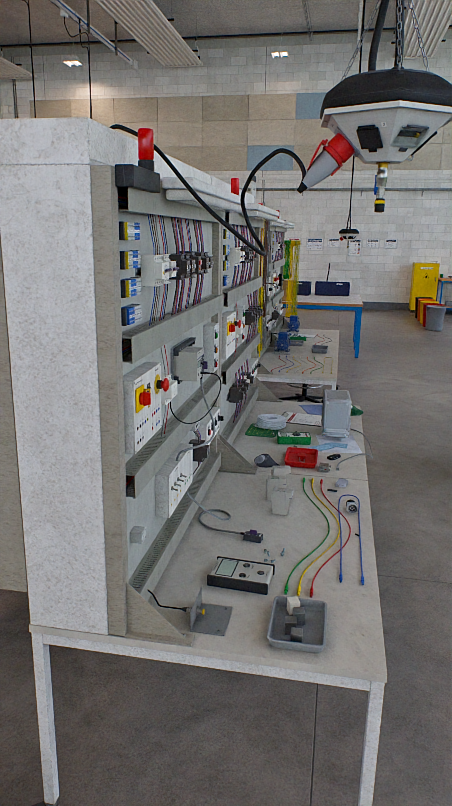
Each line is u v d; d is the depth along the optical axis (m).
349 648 1.677
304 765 2.205
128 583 1.686
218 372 2.826
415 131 1.429
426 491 4.616
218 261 2.666
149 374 1.712
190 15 14.043
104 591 1.680
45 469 1.616
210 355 2.605
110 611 1.694
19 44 16.044
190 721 2.397
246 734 2.338
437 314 12.561
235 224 2.896
